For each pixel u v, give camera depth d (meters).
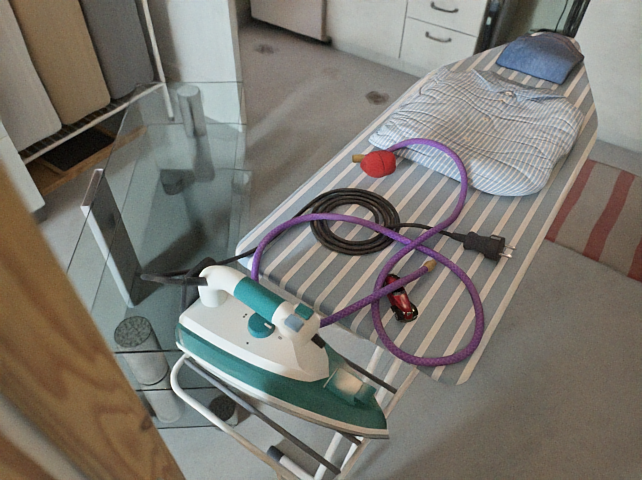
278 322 0.509
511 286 0.693
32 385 0.196
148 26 2.095
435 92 0.985
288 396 0.571
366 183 0.835
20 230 0.161
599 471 1.368
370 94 2.667
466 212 0.792
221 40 2.077
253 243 0.739
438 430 1.438
